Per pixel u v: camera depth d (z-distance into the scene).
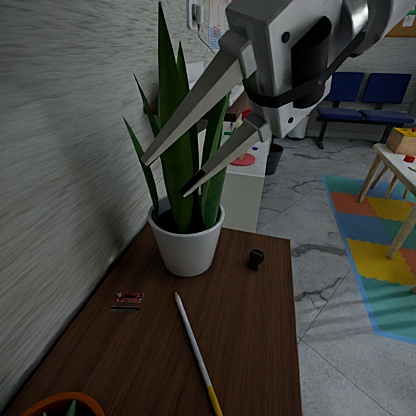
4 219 0.287
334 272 1.430
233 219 1.268
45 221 0.342
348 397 0.926
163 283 0.474
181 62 0.424
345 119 3.028
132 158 0.539
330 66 0.189
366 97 3.162
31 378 0.340
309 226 1.793
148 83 0.561
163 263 0.507
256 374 0.348
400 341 1.107
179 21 0.681
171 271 0.485
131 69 0.489
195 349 0.366
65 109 0.347
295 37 0.166
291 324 0.411
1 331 0.305
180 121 0.171
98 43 0.391
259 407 0.318
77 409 0.265
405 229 1.396
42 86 0.308
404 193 2.137
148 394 0.326
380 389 0.950
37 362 0.369
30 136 0.302
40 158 0.320
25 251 0.319
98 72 0.400
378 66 3.068
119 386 0.333
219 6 1.058
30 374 0.359
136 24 0.485
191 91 0.173
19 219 0.304
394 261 1.512
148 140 0.600
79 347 0.374
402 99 3.089
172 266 0.468
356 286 1.352
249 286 0.473
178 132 0.175
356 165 2.757
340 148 3.220
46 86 0.314
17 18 0.269
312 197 2.146
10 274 0.304
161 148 0.176
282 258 0.538
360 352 1.062
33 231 0.326
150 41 0.545
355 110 3.134
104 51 0.407
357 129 3.487
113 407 0.314
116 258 0.538
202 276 0.490
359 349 1.072
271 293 0.461
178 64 0.424
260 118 0.232
